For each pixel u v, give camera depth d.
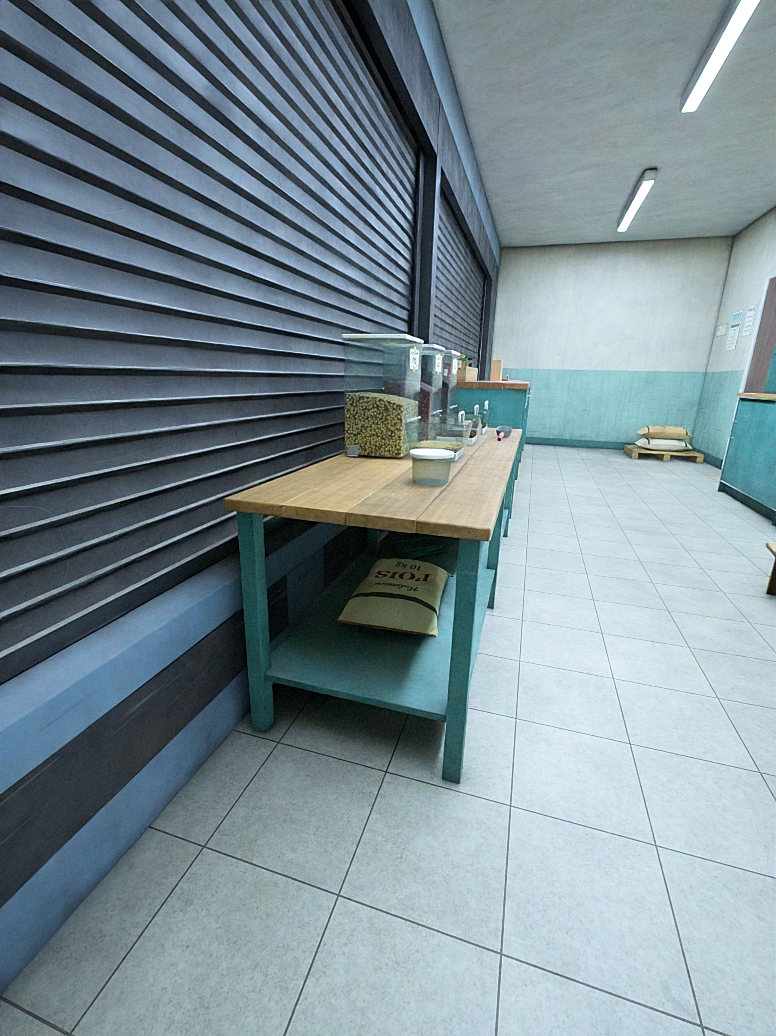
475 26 2.443
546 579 2.285
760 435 3.592
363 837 0.985
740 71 2.741
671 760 1.206
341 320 1.932
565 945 0.805
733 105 3.076
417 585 1.488
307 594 1.636
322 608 1.573
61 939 0.796
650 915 0.854
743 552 2.723
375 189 2.136
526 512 3.433
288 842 0.970
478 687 1.472
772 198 4.583
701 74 2.635
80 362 0.853
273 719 1.298
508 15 2.364
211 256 1.153
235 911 0.843
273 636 1.433
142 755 0.955
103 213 0.866
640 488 4.308
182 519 1.154
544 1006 0.726
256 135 1.269
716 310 5.992
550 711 1.374
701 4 2.265
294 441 1.660
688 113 3.180
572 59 2.675
